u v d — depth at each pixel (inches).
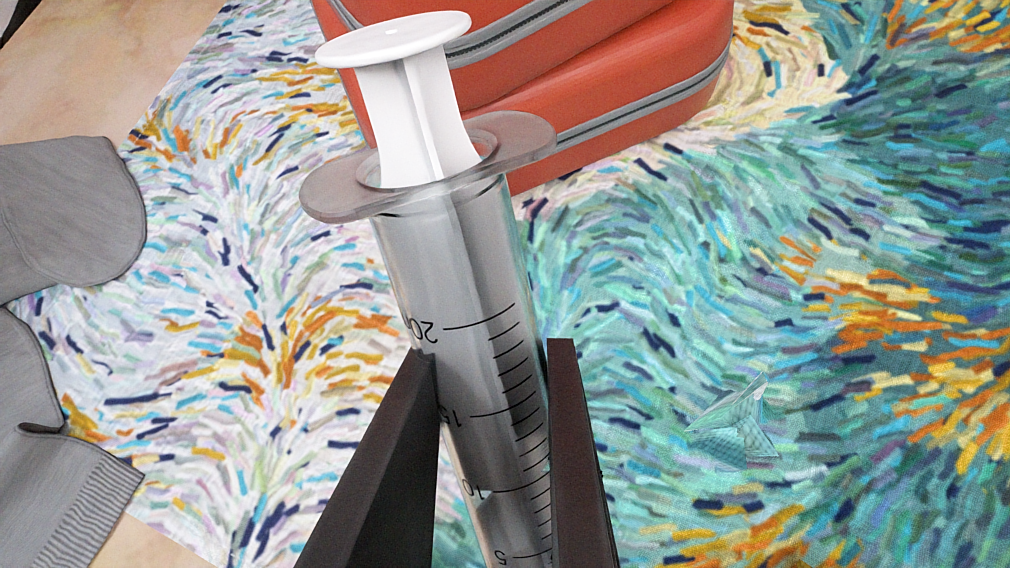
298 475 13.37
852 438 12.25
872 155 14.16
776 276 13.51
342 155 15.96
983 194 13.54
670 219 14.25
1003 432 11.96
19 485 13.58
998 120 14.06
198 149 16.59
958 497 11.70
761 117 14.83
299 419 13.77
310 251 15.15
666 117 13.97
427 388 4.27
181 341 14.77
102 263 15.51
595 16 10.90
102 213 16.16
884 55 14.95
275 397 14.02
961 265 13.10
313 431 13.65
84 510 13.63
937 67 14.67
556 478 2.96
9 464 13.30
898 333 12.79
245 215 15.72
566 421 3.50
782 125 14.69
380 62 3.38
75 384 14.74
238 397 14.13
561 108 12.45
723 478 12.26
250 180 16.06
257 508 13.24
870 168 14.06
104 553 13.38
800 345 12.96
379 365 13.95
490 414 4.47
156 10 18.53
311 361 14.18
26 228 15.83
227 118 16.82
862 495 11.90
